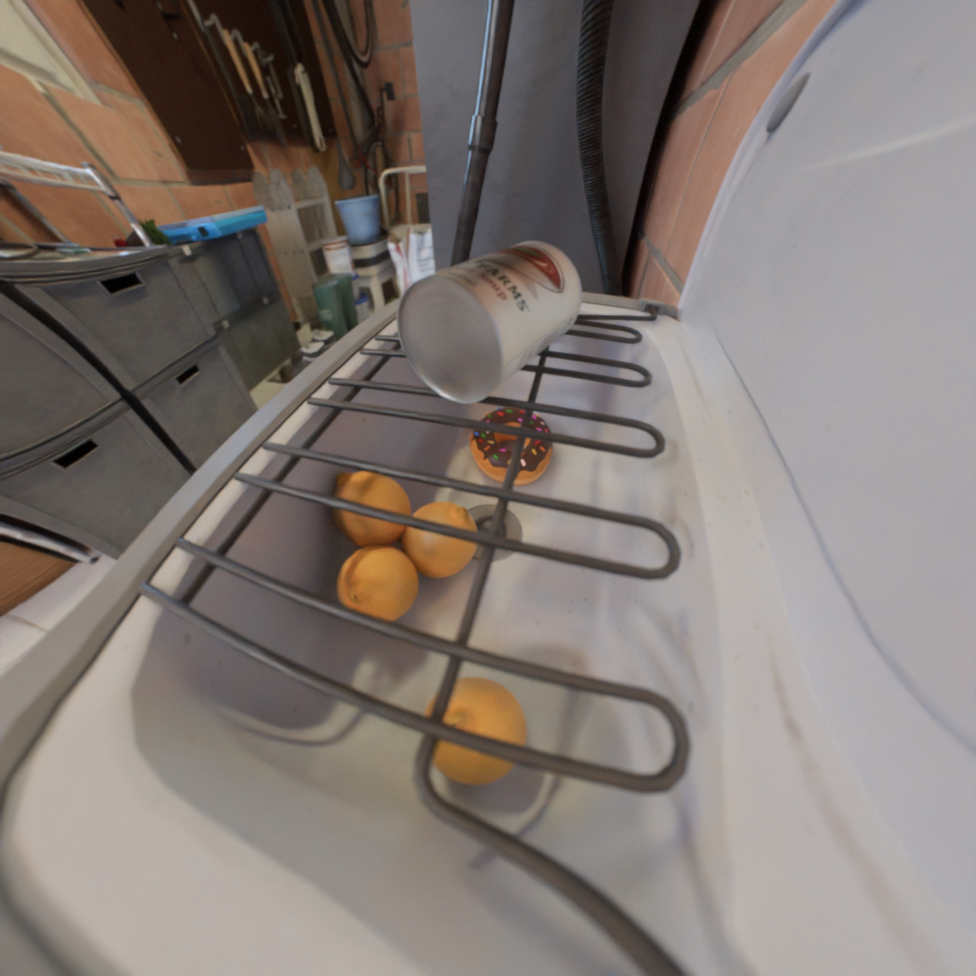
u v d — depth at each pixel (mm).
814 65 171
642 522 145
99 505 831
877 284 101
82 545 963
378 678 227
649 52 409
